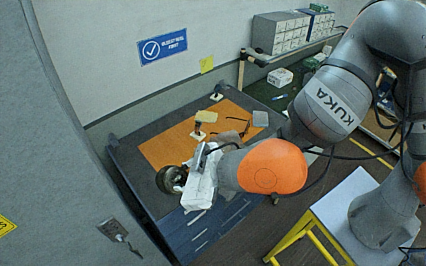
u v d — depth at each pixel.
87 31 0.643
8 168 0.280
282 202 1.772
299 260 1.404
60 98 0.331
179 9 0.840
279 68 1.559
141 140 0.994
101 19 0.652
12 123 0.256
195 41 1.004
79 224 0.480
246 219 1.671
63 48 0.616
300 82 1.561
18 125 0.265
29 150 0.299
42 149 0.318
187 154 0.932
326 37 1.527
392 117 1.951
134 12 0.721
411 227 0.488
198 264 1.413
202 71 1.155
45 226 0.400
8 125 0.251
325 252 1.252
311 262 1.383
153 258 0.945
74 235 0.487
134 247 0.751
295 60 1.836
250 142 0.985
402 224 0.502
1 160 0.264
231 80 1.376
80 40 0.644
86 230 0.511
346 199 0.747
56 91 0.307
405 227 0.496
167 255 1.456
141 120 1.061
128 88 0.906
